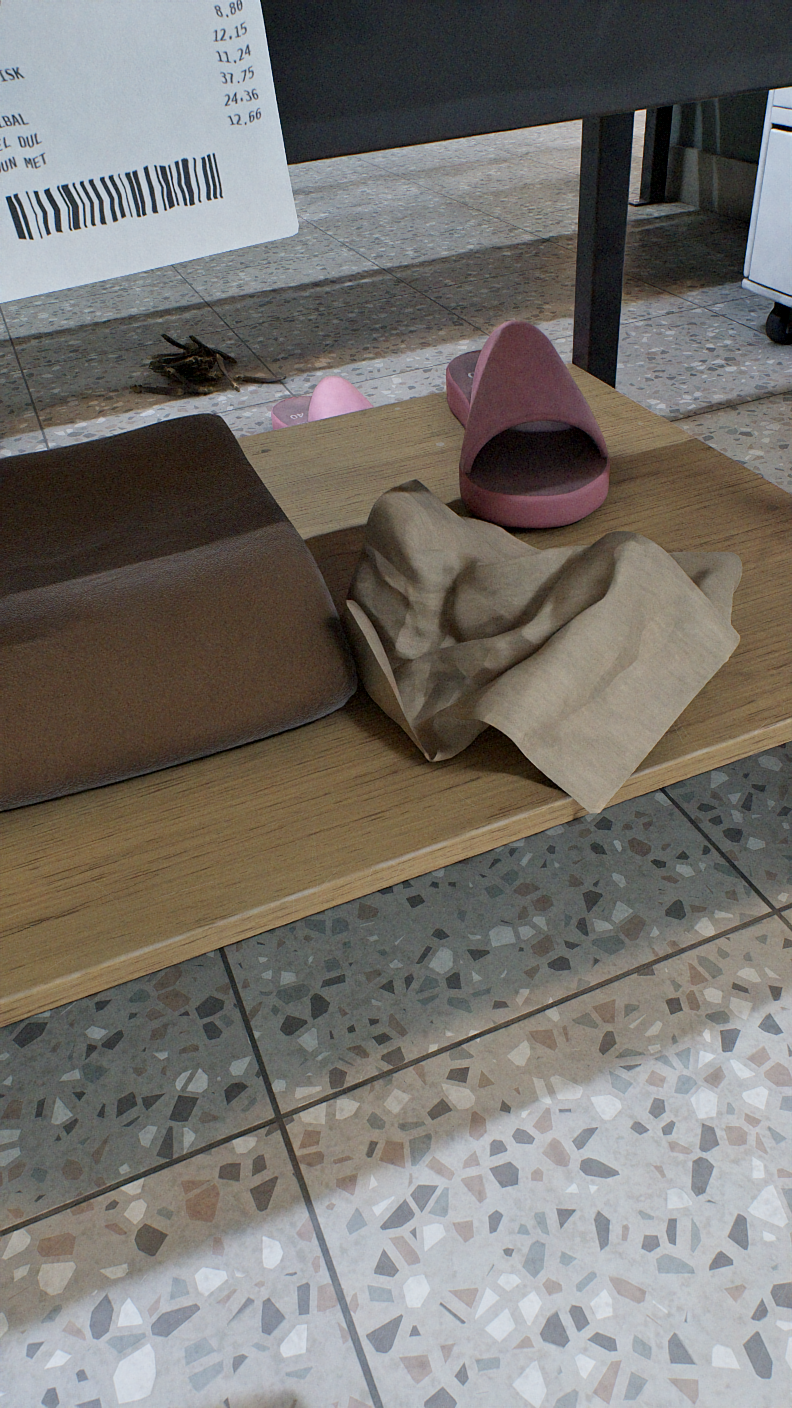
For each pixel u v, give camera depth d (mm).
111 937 417
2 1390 414
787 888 590
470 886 608
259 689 487
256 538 530
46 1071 528
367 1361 413
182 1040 537
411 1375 408
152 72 216
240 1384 409
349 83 261
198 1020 547
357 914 597
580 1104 494
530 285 1532
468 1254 443
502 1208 457
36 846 462
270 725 492
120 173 224
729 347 1274
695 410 1130
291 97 258
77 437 1190
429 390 1230
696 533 642
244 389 1274
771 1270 429
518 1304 426
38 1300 440
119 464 589
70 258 229
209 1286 440
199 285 1653
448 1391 403
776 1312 417
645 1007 534
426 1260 442
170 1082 518
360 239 1813
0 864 455
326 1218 459
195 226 236
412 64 265
